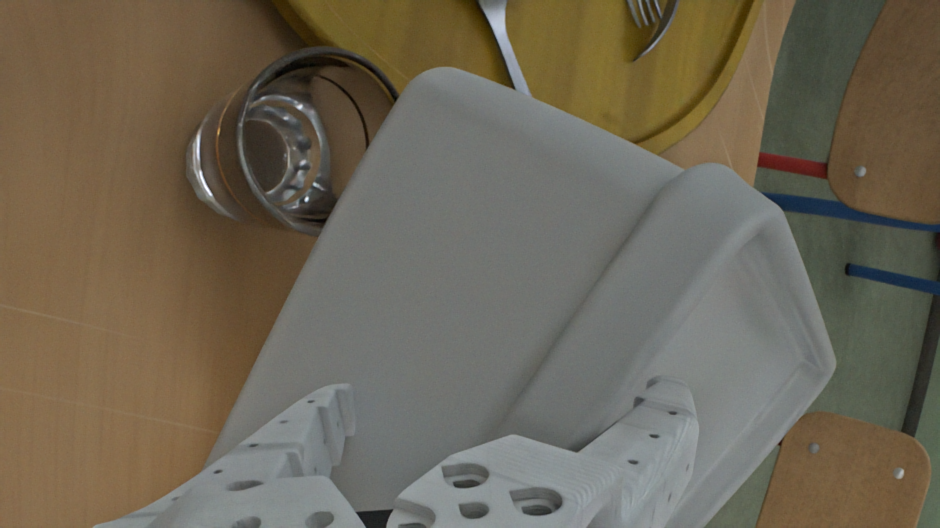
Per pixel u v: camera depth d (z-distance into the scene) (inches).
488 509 2.78
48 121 7.03
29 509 8.66
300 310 6.17
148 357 9.00
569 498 2.76
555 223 4.63
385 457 5.56
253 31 8.02
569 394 4.45
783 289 5.37
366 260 5.68
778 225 4.10
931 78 20.35
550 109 4.85
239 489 3.25
